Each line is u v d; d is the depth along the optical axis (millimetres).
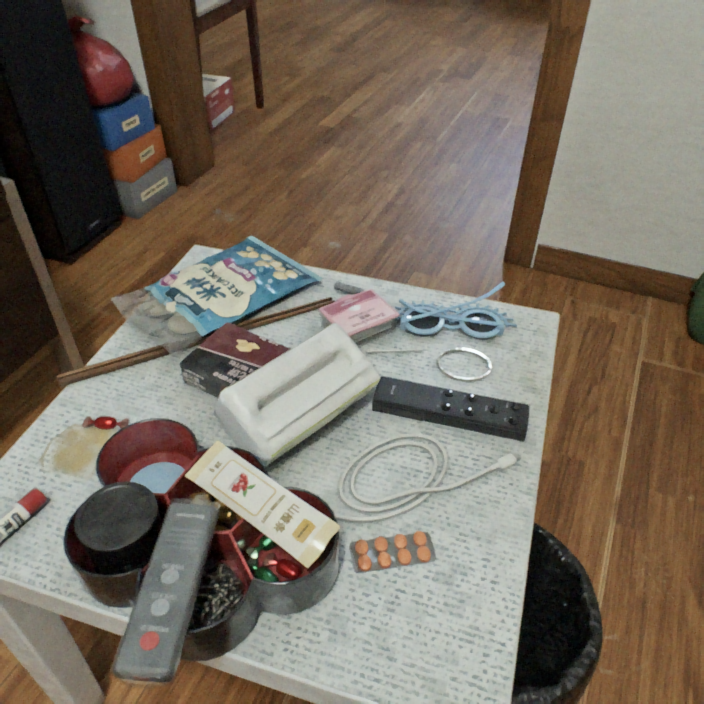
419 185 2063
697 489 1199
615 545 1112
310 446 698
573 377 1417
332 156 2215
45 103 1502
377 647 539
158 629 475
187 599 495
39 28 1434
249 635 546
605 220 1562
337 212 1938
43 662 755
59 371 1429
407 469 675
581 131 1456
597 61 1355
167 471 666
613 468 1234
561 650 797
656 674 955
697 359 1461
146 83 1871
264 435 622
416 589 577
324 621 555
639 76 1340
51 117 1528
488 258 1759
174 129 1926
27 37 1412
